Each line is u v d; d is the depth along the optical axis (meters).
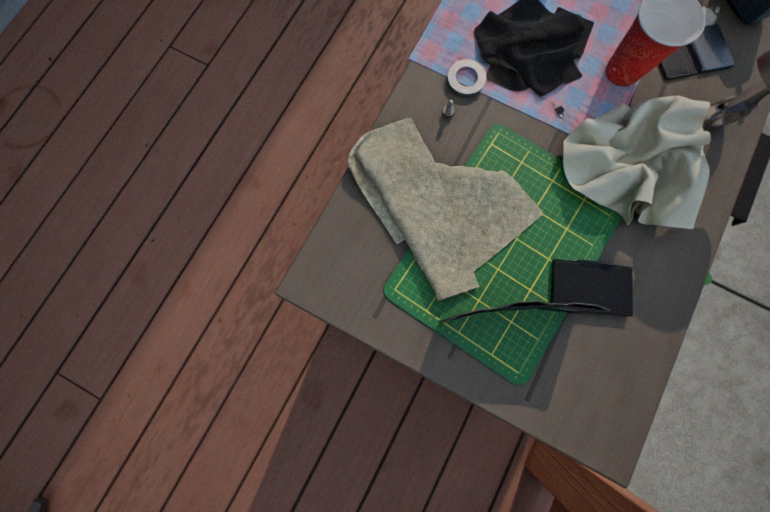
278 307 1.079
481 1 0.617
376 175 0.539
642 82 0.590
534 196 0.553
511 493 0.985
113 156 1.165
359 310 0.526
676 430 1.394
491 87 0.588
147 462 1.003
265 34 1.243
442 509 0.979
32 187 1.147
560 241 0.541
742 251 1.517
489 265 0.535
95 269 1.100
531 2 0.615
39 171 1.157
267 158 1.162
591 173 0.538
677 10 0.507
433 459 1.001
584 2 0.616
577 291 0.518
